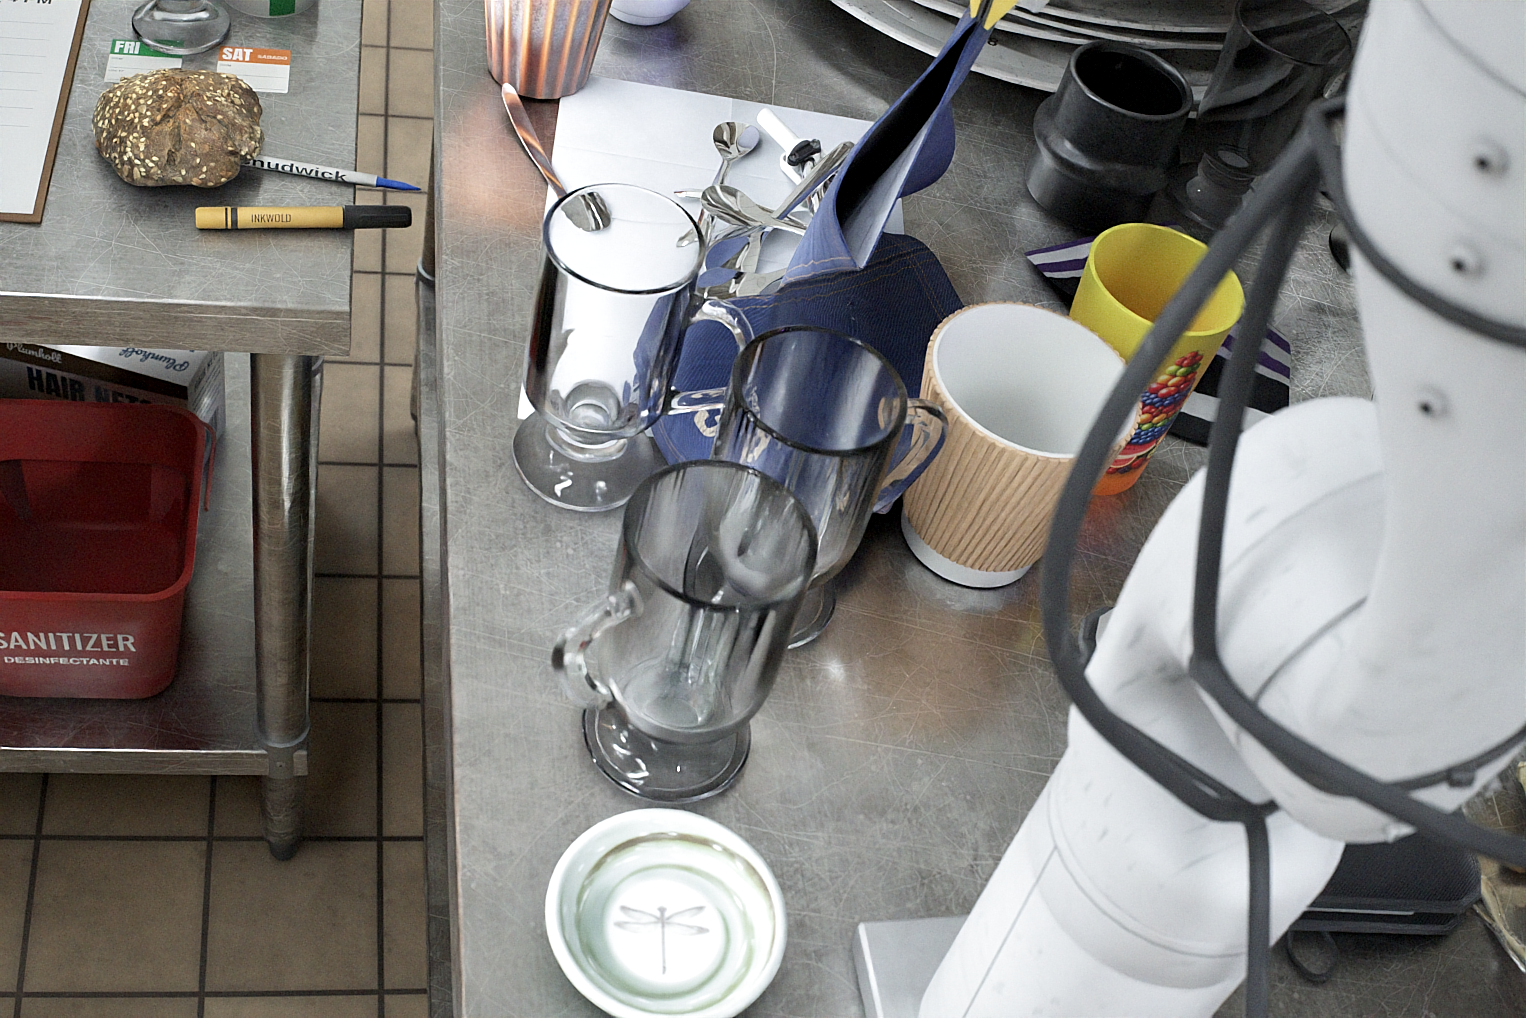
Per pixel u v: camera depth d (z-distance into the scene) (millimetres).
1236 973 570
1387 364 356
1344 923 783
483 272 961
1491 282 320
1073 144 1059
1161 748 521
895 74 1168
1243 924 537
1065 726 835
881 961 713
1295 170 373
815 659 832
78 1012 1505
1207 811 486
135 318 1078
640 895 721
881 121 816
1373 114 329
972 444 800
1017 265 1059
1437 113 308
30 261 1070
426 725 1491
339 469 1974
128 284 1074
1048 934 582
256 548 1313
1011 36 1186
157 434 1512
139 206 1121
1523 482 356
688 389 867
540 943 708
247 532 1641
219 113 1136
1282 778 463
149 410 1493
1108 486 938
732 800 771
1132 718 534
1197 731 539
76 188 1121
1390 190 330
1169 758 519
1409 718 424
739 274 993
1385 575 397
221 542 1627
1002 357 876
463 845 730
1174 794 481
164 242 1104
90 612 1377
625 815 727
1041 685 849
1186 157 1174
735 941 714
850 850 766
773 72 1141
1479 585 385
